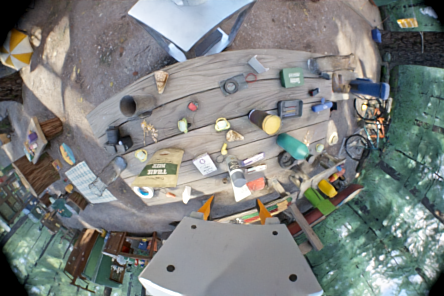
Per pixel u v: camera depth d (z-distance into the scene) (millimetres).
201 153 472
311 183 1430
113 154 379
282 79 366
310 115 486
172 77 311
